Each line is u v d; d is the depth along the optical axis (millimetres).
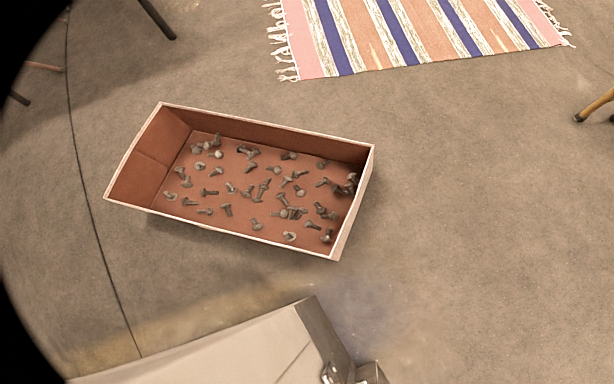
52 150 954
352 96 1002
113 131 972
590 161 929
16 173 930
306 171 905
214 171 901
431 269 833
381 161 931
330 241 839
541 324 785
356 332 784
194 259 843
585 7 1149
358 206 858
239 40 1084
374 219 876
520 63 1046
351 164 928
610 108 991
